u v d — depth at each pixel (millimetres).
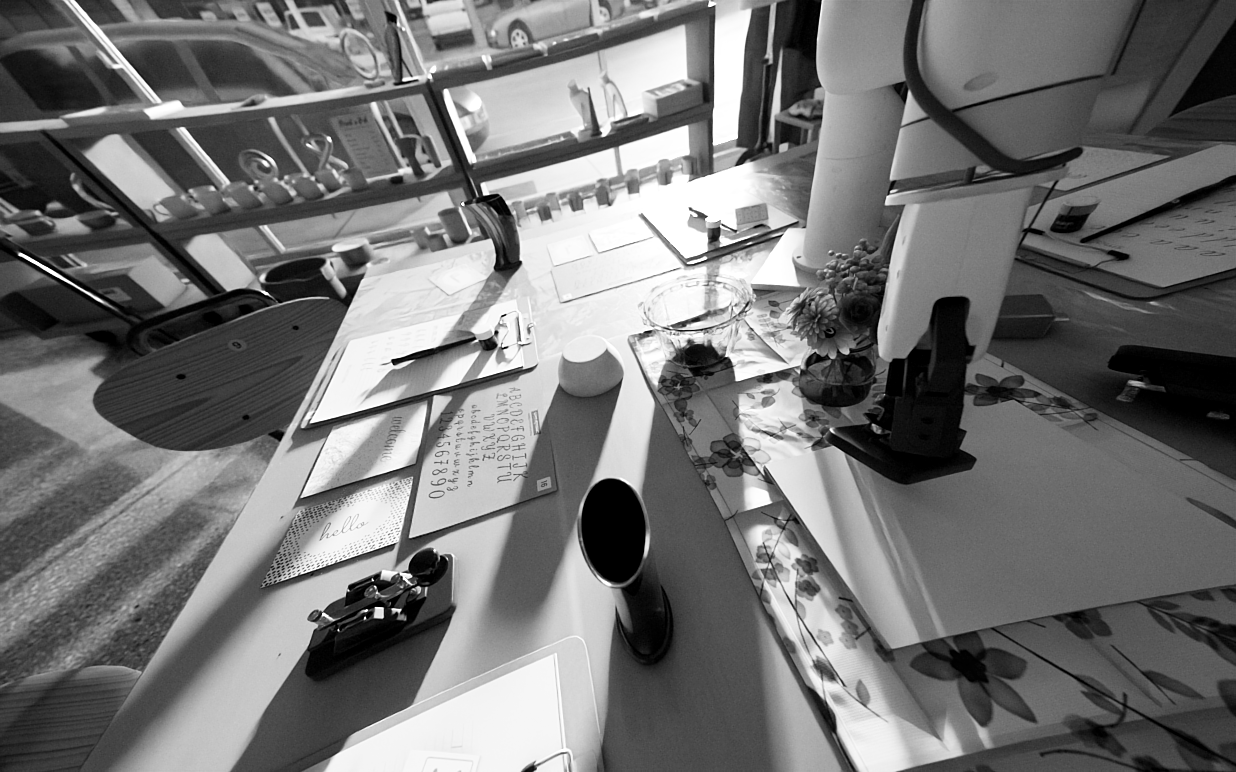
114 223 2578
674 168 3344
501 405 624
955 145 262
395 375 723
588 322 755
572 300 825
